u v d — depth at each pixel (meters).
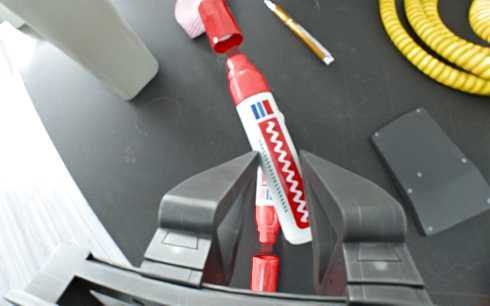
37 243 1.120
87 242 1.045
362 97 0.227
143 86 0.303
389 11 0.233
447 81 0.196
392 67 0.228
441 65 0.196
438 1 0.238
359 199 0.066
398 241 0.056
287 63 0.264
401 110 0.211
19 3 0.145
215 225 0.073
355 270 0.052
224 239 0.102
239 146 0.246
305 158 0.117
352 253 0.057
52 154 1.299
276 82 0.259
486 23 0.186
